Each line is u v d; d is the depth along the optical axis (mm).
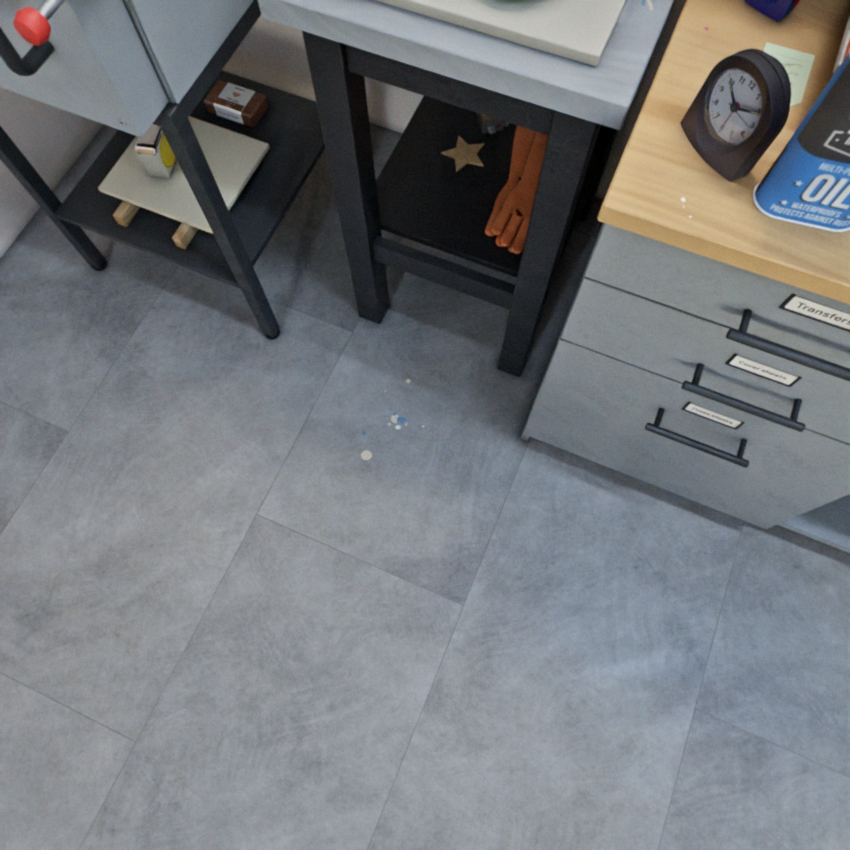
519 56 741
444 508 1374
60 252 1609
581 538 1349
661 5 766
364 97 976
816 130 568
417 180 1302
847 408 827
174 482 1400
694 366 882
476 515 1368
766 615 1292
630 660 1265
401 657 1271
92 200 1398
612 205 668
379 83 1610
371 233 1232
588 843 1160
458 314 1536
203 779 1202
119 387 1480
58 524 1371
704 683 1249
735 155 656
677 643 1275
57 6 665
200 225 1322
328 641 1283
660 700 1240
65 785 1201
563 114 800
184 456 1421
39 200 1356
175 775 1205
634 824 1169
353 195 1122
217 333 1526
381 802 1185
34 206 1639
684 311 794
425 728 1227
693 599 1304
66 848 1167
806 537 1344
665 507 1369
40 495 1394
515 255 1238
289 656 1274
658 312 811
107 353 1511
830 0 765
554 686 1250
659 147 693
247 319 1538
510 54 742
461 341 1511
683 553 1336
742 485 1140
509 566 1330
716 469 1127
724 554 1334
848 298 647
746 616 1291
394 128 1726
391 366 1491
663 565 1328
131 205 1361
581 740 1217
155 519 1373
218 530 1363
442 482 1394
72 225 1448
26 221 1633
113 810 1186
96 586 1326
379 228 1264
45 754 1220
